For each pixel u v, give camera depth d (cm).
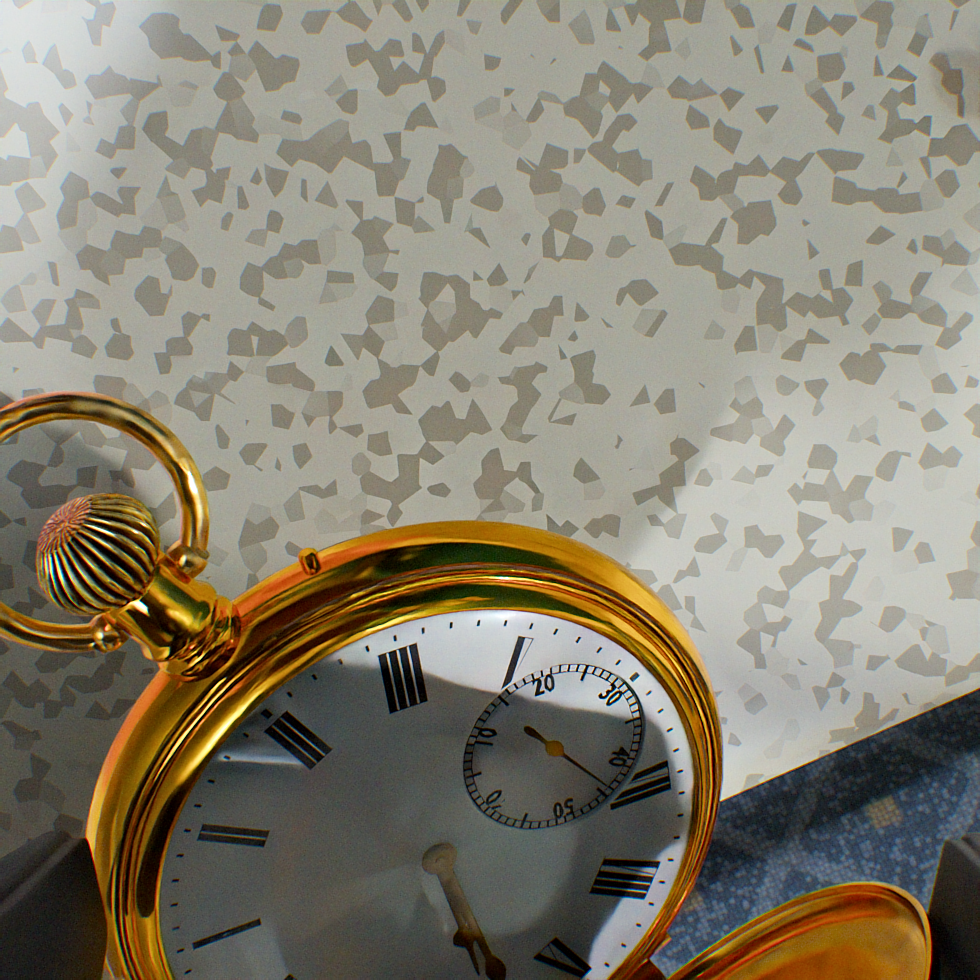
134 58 19.8
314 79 19.8
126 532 13.6
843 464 20.5
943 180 20.0
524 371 20.3
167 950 14.8
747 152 20.0
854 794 112.7
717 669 20.8
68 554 13.5
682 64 19.8
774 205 20.1
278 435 20.4
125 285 20.1
